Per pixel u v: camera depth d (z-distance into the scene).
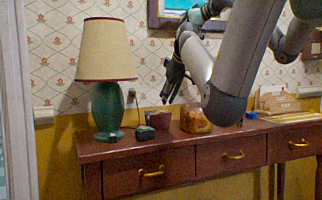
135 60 1.162
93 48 0.839
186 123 1.010
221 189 1.445
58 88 1.044
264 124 1.129
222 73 0.474
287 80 1.558
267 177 1.578
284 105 1.364
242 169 1.085
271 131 1.094
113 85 0.915
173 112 1.271
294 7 0.521
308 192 1.739
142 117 1.206
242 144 1.064
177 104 1.275
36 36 0.995
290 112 1.383
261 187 1.566
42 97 1.025
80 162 0.783
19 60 0.966
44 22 1.001
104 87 0.901
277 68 1.517
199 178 1.001
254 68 0.461
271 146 1.130
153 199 1.276
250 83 0.475
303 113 1.334
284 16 1.494
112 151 0.821
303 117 1.240
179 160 0.949
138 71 1.173
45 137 1.045
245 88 0.473
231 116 0.487
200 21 1.047
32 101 1.012
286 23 1.506
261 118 1.242
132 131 1.057
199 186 1.382
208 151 0.998
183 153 0.953
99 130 0.940
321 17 0.508
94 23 0.849
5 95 0.961
